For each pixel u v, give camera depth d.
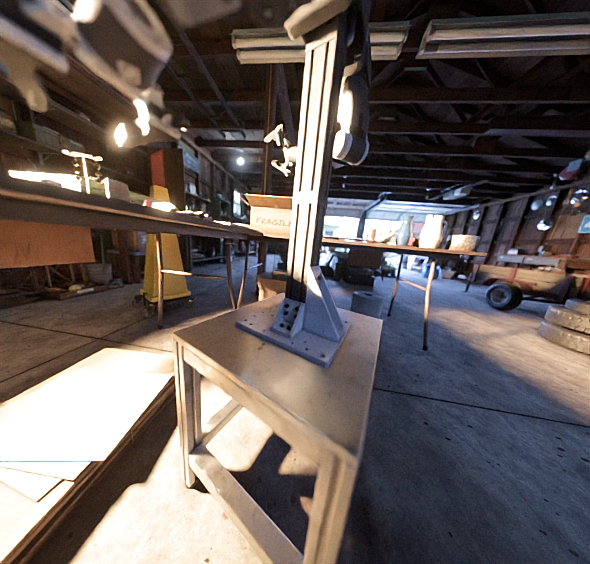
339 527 0.208
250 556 0.378
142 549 0.374
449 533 0.434
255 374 0.284
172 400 0.710
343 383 0.282
